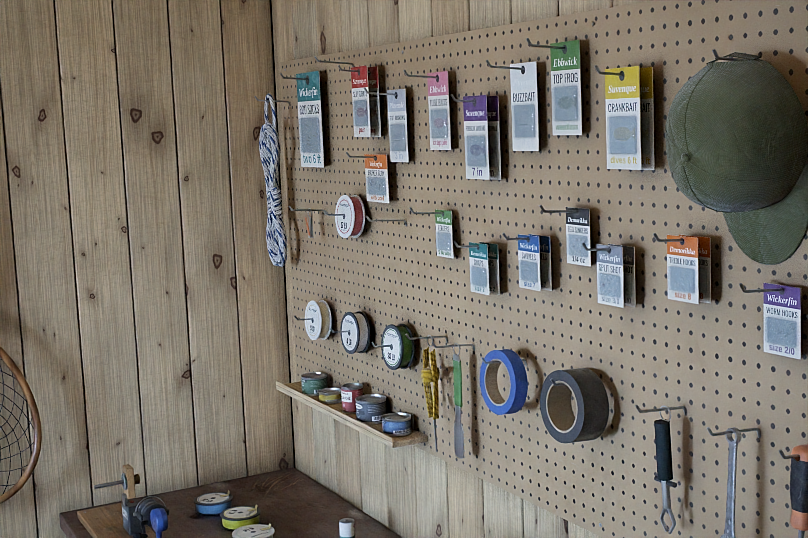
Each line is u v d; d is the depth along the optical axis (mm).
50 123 2639
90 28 2662
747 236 1457
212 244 2861
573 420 1793
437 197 2173
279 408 2997
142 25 2720
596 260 1756
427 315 2254
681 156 1366
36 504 2714
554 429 1768
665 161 1595
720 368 1538
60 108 2647
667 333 1627
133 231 2760
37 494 2711
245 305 2921
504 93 1936
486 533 2179
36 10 2599
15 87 2594
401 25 2282
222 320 2895
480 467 2128
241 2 2835
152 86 2747
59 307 2692
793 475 1357
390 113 2266
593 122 1729
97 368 2751
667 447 1583
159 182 2779
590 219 1759
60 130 2652
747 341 1489
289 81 2755
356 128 2356
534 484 1971
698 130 1340
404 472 2463
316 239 2703
